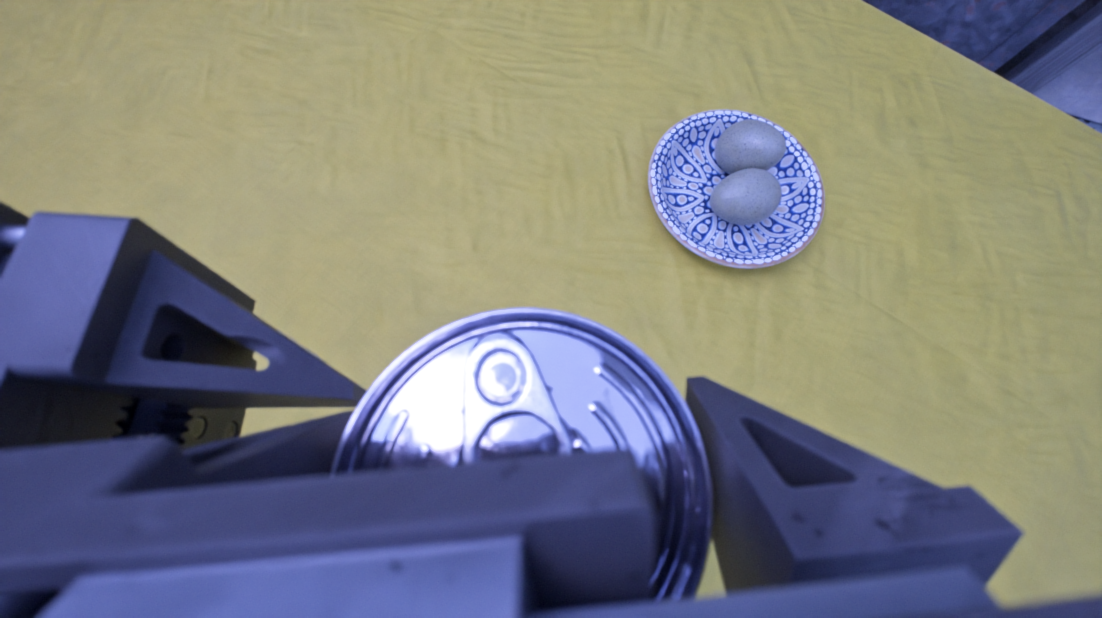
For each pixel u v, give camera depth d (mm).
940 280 445
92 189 428
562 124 475
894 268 446
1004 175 486
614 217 447
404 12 508
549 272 426
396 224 433
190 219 424
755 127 405
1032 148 499
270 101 466
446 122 469
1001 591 366
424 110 472
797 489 61
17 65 464
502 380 84
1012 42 609
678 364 407
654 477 82
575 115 479
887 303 435
